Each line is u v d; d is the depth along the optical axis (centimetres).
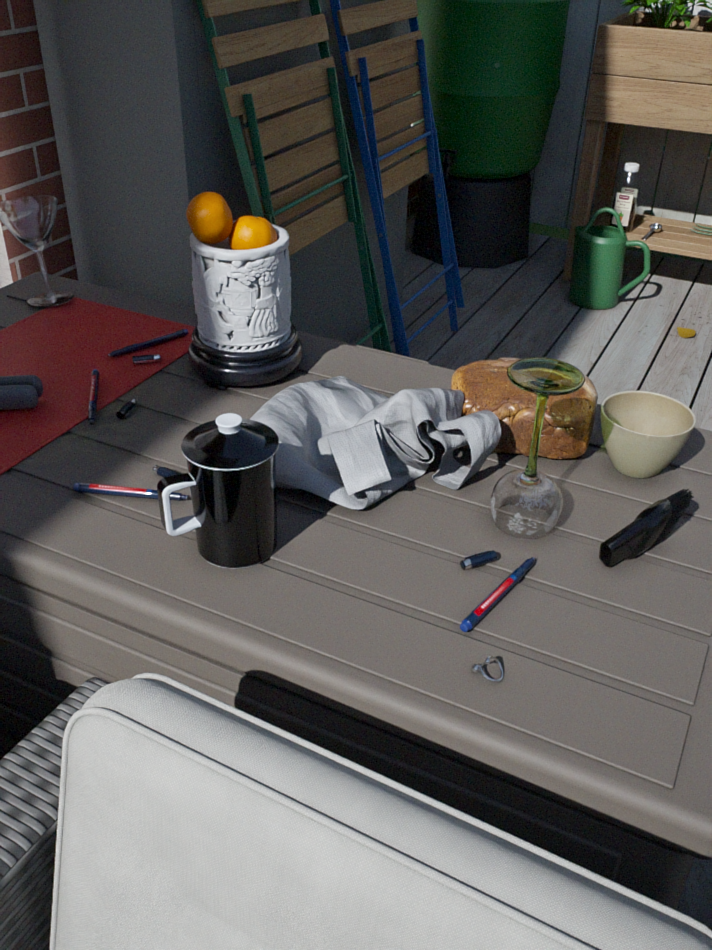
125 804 59.9
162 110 165.7
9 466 99.1
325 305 237.8
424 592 83.0
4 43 163.8
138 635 84.8
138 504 93.8
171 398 112.8
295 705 78.9
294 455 94.4
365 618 80.0
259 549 85.1
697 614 81.2
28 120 173.4
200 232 106.9
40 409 109.6
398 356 127.9
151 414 110.0
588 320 274.6
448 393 98.6
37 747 74.1
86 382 115.6
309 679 75.6
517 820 72.2
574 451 100.4
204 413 109.9
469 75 273.8
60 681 95.3
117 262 189.4
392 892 51.2
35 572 86.9
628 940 47.4
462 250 307.7
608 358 252.9
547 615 80.7
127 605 82.6
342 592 83.3
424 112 235.7
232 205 186.7
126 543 88.3
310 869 53.4
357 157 231.6
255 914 57.1
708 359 255.9
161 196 175.6
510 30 266.0
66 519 91.4
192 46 162.0
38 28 169.3
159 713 59.9
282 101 178.7
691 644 78.0
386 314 275.7
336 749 78.7
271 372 113.9
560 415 98.0
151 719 59.5
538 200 334.3
